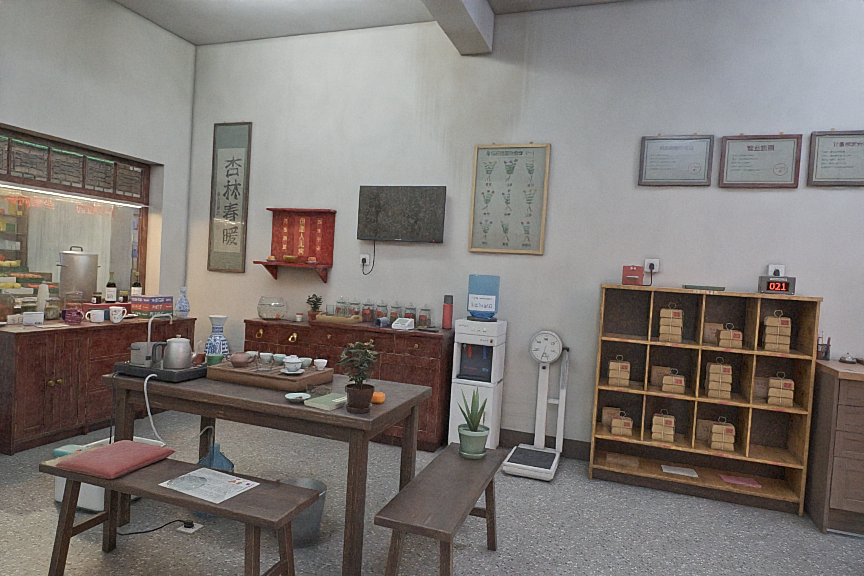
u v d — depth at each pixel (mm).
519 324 4090
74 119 4050
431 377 3875
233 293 4978
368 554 2475
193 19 4527
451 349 4080
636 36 3793
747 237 3575
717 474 3535
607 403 3869
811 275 3456
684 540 2799
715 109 3631
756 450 3426
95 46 4166
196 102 5100
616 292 3841
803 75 3460
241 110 4928
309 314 4539
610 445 3865
